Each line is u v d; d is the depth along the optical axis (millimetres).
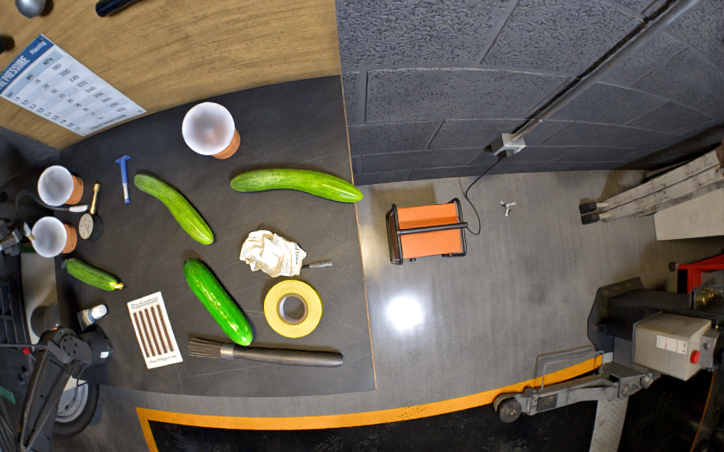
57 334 291
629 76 432
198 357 410
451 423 1270
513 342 1301
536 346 1300
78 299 412
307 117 438
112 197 427
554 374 1289
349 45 398
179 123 436
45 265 631
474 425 1269
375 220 1336
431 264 1325
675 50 285
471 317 1309
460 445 1261
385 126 722
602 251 1337
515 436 1263
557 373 1289
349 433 1264
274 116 438
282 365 411
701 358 546
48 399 230
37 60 188
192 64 345
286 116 438
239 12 273
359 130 731
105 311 400
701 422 1228
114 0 158
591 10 277
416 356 1295
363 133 753
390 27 364
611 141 874
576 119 697
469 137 839
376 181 1300
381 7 322
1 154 340
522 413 1274
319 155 433
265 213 427
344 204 429
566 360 1190
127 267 418
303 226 426
